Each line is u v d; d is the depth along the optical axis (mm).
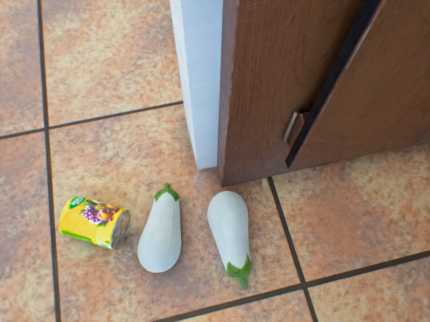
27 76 758
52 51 786
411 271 607
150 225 570
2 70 764
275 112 435
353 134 457
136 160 683
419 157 693
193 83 414
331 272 605
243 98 387
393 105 400
